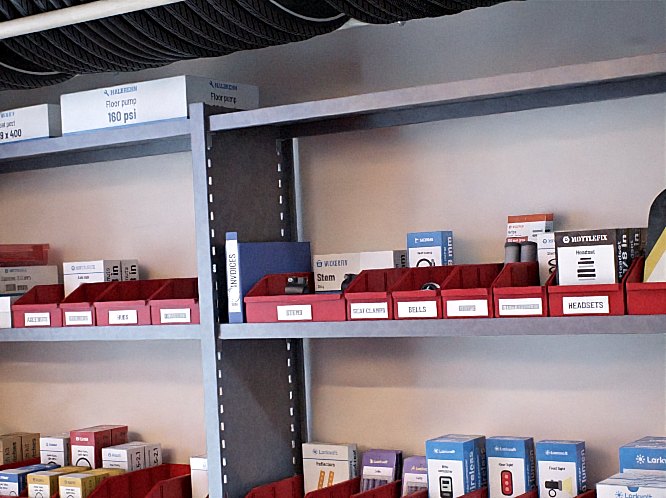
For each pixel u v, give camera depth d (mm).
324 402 2947
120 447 3110
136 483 3058
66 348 3421
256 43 2414
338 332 2506
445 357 2764
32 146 2985
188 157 3164
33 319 3000
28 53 2584
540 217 2561
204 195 2679
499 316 2310
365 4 2195
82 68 2624
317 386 2958
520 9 2644
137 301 2797
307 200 2962
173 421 3211
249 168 2831
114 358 3322
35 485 3023
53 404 3454
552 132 2610
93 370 3366
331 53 2914
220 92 2843
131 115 2828
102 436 3145
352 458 2814
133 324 2820
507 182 2670
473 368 2725
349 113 2499
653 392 2501
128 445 3143
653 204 2253
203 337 2689
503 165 2674
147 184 3243
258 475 2805
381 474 2765
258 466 2807
